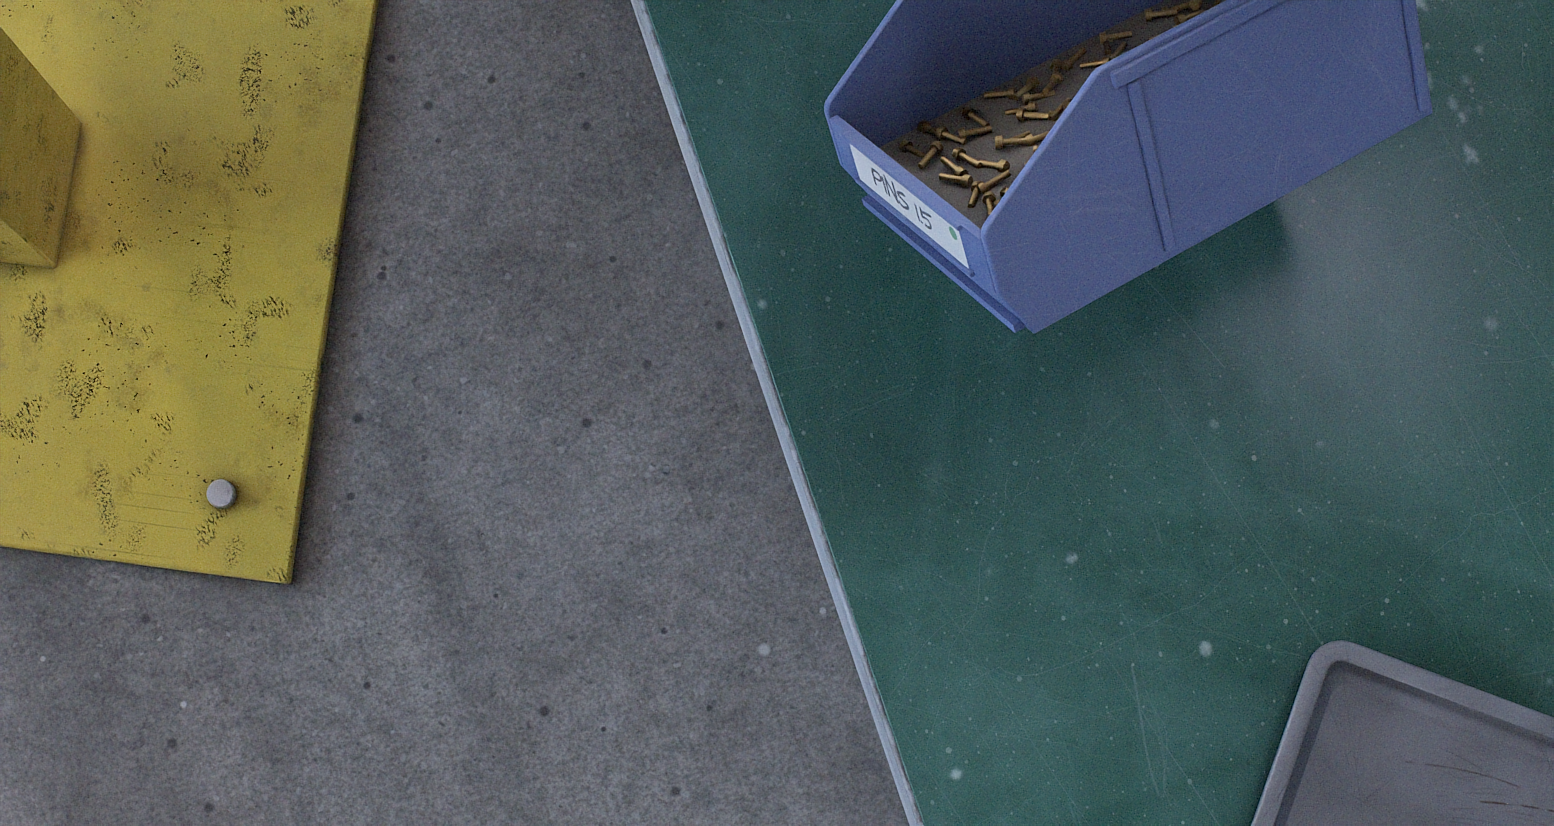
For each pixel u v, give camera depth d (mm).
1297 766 932
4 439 1727
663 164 1776
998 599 946
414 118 1780
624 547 1732
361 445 1742
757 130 974
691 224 1769
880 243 967
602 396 1749
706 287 1762
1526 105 979
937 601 946
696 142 973
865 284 965
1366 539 951
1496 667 943
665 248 1766
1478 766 934
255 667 1716
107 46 1774
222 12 1778
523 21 1792
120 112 1766
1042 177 809
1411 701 937
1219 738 938
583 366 1752
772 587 1729
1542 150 976
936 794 934
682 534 1734
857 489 952
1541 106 979
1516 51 983
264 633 1720
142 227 1752
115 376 1735
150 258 1749
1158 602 946
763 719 1714
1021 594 946
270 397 1734
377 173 1773
